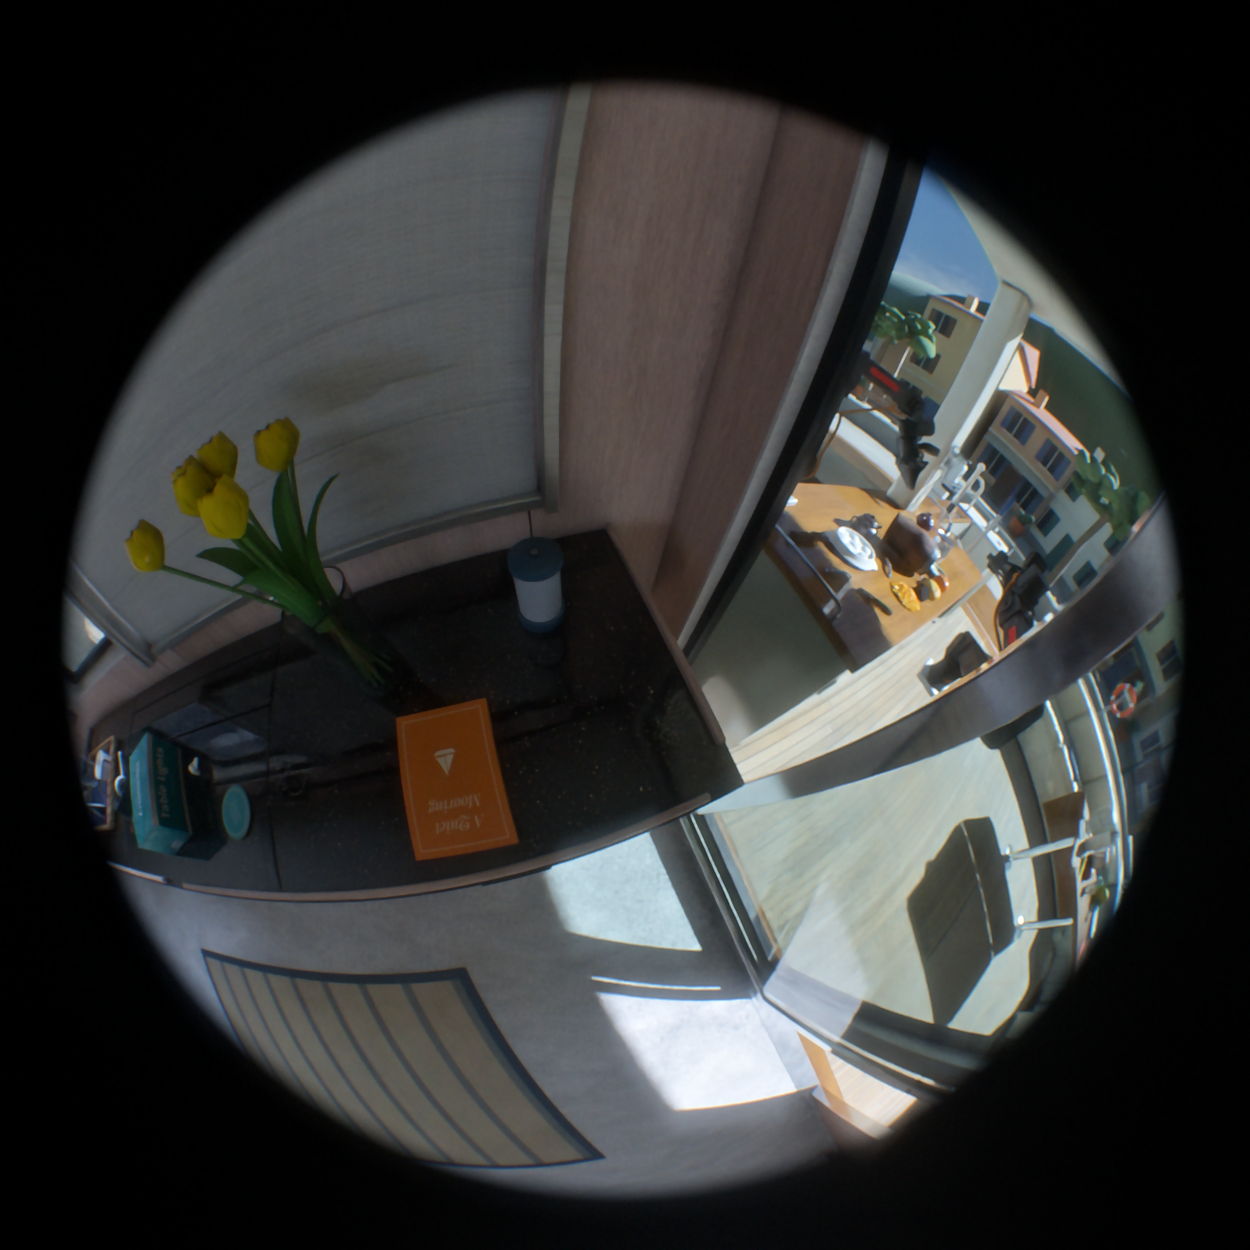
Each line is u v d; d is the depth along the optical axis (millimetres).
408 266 138
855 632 573
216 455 86
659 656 488
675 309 296
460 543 518
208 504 77
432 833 304
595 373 358
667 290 269
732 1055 538
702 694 443
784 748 1314
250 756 285
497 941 785
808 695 688
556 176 89
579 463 483
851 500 1048
